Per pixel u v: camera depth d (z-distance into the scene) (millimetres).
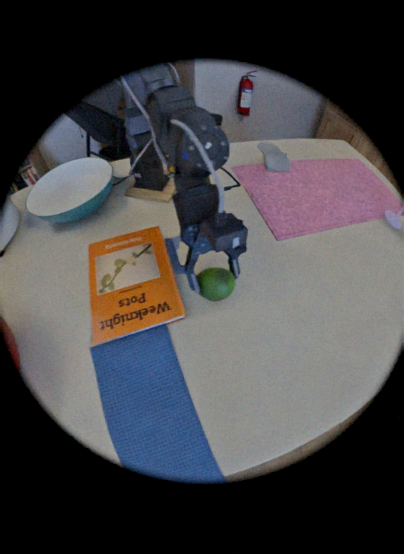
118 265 381
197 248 297
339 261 427
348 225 488
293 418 272
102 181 532
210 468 233
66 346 322
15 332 327
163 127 233
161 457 241
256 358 321
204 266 414
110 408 274
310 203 522
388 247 455
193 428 263
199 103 1882
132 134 397
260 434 262
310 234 467
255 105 2043
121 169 602
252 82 1688
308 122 2370
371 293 385
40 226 474
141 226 471
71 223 477
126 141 1825
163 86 215
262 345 333
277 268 414
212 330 345
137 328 318
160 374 302
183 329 345
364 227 488
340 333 342
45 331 334
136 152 422
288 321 355
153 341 322
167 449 247
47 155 1803
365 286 394
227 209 505
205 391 295
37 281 388
